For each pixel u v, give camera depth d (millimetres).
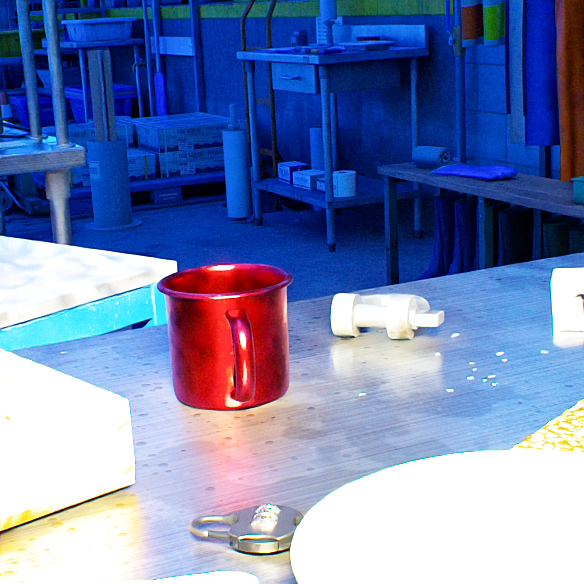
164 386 817
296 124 6756
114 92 8859
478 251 4168
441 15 5256
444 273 4416
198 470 668
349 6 5981
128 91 8904
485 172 3931
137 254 5499
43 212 6565
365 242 5500
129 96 8915
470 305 983
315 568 512
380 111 5871
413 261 5066
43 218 6569
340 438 705
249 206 6119
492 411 736
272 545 557
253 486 642
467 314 956
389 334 888
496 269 1102
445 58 5279
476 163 5184
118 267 1180
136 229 6108
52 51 2195
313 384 805
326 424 729
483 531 563
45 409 690
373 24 5804
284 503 618
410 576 524
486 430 705
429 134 5495
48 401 685
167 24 8403
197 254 5431
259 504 619
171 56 8429
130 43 8745
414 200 5477
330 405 762
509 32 4109
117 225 6132
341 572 527
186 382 764
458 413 736
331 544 537
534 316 941
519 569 525
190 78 8157
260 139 7244
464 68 5072
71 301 1094
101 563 563
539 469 591
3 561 570
